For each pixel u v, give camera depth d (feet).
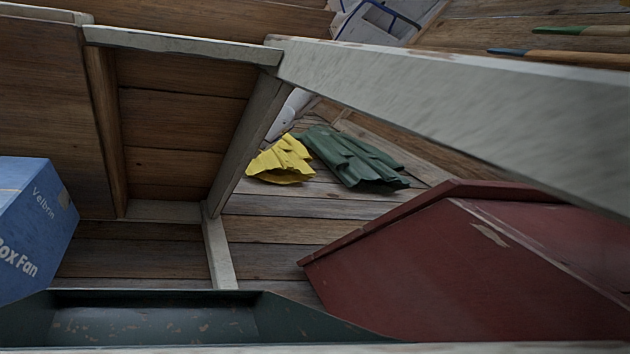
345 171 3.384
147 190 2.221
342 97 0.618
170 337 0.888
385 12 1.284
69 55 0.887
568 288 0.729
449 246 1.029
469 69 0.366
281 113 1.755
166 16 1.047
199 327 0.929
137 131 1.607
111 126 1.238
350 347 0.246
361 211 3.013
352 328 0.513
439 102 0.403
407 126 0.452
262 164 3.122
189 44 0.888
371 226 1.366
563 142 0.277
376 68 0.525
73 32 0.823
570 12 2.694
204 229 2.121
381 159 3.686
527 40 3.000
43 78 0.962
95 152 1.334
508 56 3.019
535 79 0.301
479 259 0.932
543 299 0.774
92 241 2.160
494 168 0.338
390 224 1.310
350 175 3.285
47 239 1.092
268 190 3.190
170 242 2.251
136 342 0.862
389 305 1.264
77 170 1.468
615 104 0.247
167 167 1.938
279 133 1.869
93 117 1.131
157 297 1.000
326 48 0.690
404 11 1.252
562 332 0.734
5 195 0.823
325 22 1.075
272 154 3.323
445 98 0.395
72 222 1.411
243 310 1.006
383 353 0.239
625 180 0.239
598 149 0.255
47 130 1.193
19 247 0.870
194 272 1.980
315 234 2.549
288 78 0.885
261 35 1.117
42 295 0.790
